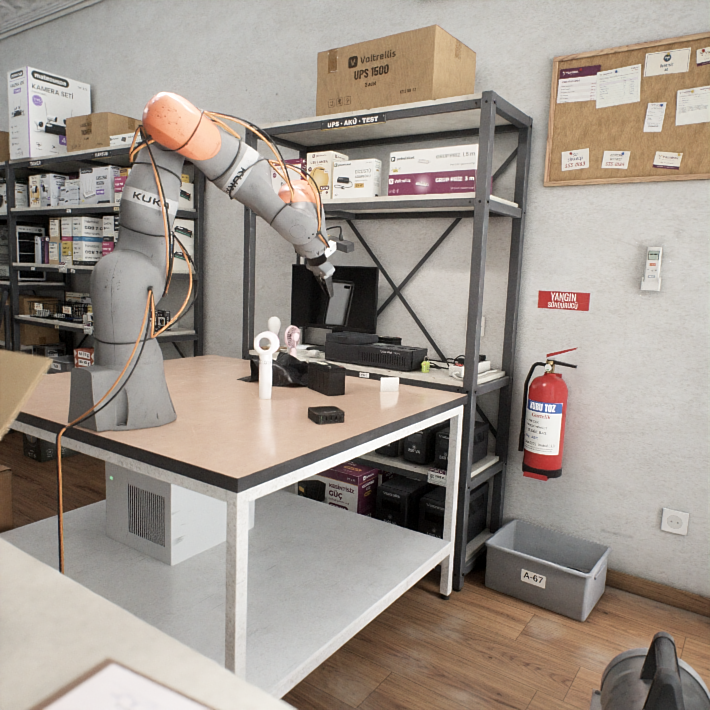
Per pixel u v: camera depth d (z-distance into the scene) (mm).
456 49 2267
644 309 2189
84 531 2121
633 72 2132
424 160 2222
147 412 1516
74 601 494
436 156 2192
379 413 1777
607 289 2255
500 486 2506
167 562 1908
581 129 2251
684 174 2072
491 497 2599
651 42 2088
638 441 2239
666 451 2188
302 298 2898
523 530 2478
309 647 1520
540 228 2378
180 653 434
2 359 478
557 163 2312
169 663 422
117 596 1717
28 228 4064
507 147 2426
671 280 2131
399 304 2779
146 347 1518
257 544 2075
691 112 2044
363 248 2866
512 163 2420
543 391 2257
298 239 1609
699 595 2161
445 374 2312
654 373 2188
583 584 2068
